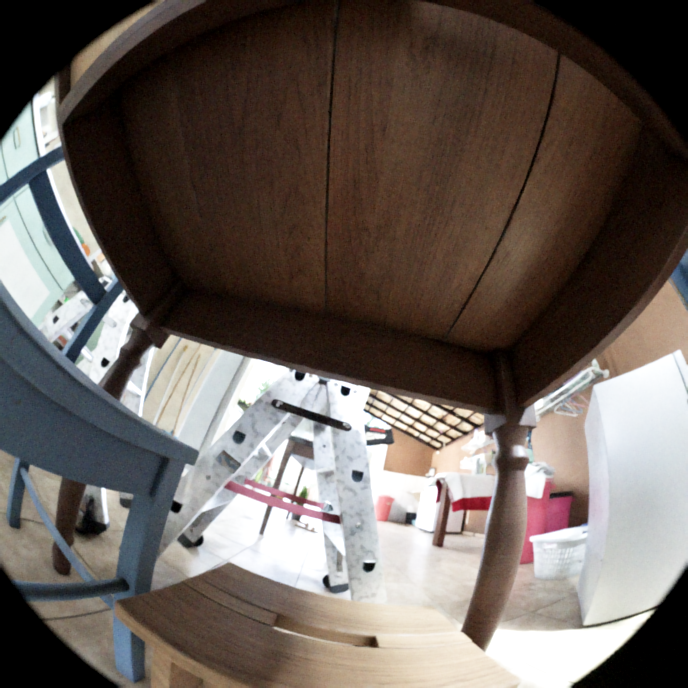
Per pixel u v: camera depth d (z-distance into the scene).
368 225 0.256
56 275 0.431
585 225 0.144
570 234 0.165
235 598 0.126
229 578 0.164
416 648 0.080
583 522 0.952
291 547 1.108
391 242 0.268
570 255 0.185
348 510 0.484
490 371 0.359
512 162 0.138
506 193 0.169
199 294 0.428
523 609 0.295
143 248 0.297
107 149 0.119
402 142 0.163
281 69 0.101
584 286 0.178
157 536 0.143
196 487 0.421
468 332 0.355
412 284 0.313
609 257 0.128
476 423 4.084
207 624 0.068
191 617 0.067
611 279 0.130
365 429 1.794
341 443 0.573
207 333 0.370
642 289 0.085
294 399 0.605
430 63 0.078
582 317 0.182
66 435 0.070
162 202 0.257
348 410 0.625
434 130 0.142
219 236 0.310
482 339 0.358
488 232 0.215
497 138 0.124
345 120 0.153
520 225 0.191
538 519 1.013
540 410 2.150
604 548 0.180
